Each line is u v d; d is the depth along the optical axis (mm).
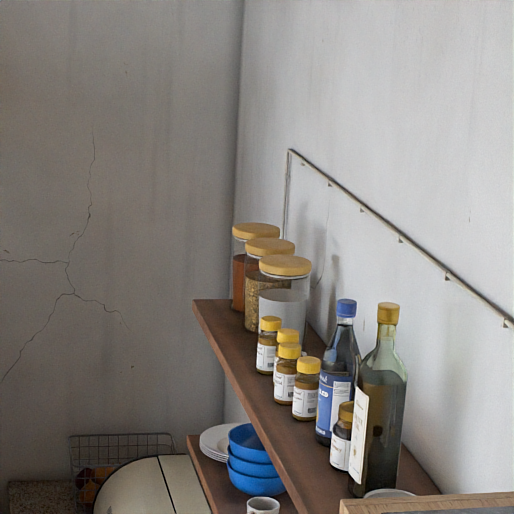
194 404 3573
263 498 2415
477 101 1660
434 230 1849
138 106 3226
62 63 3146
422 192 1895
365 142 2174
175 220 3361
